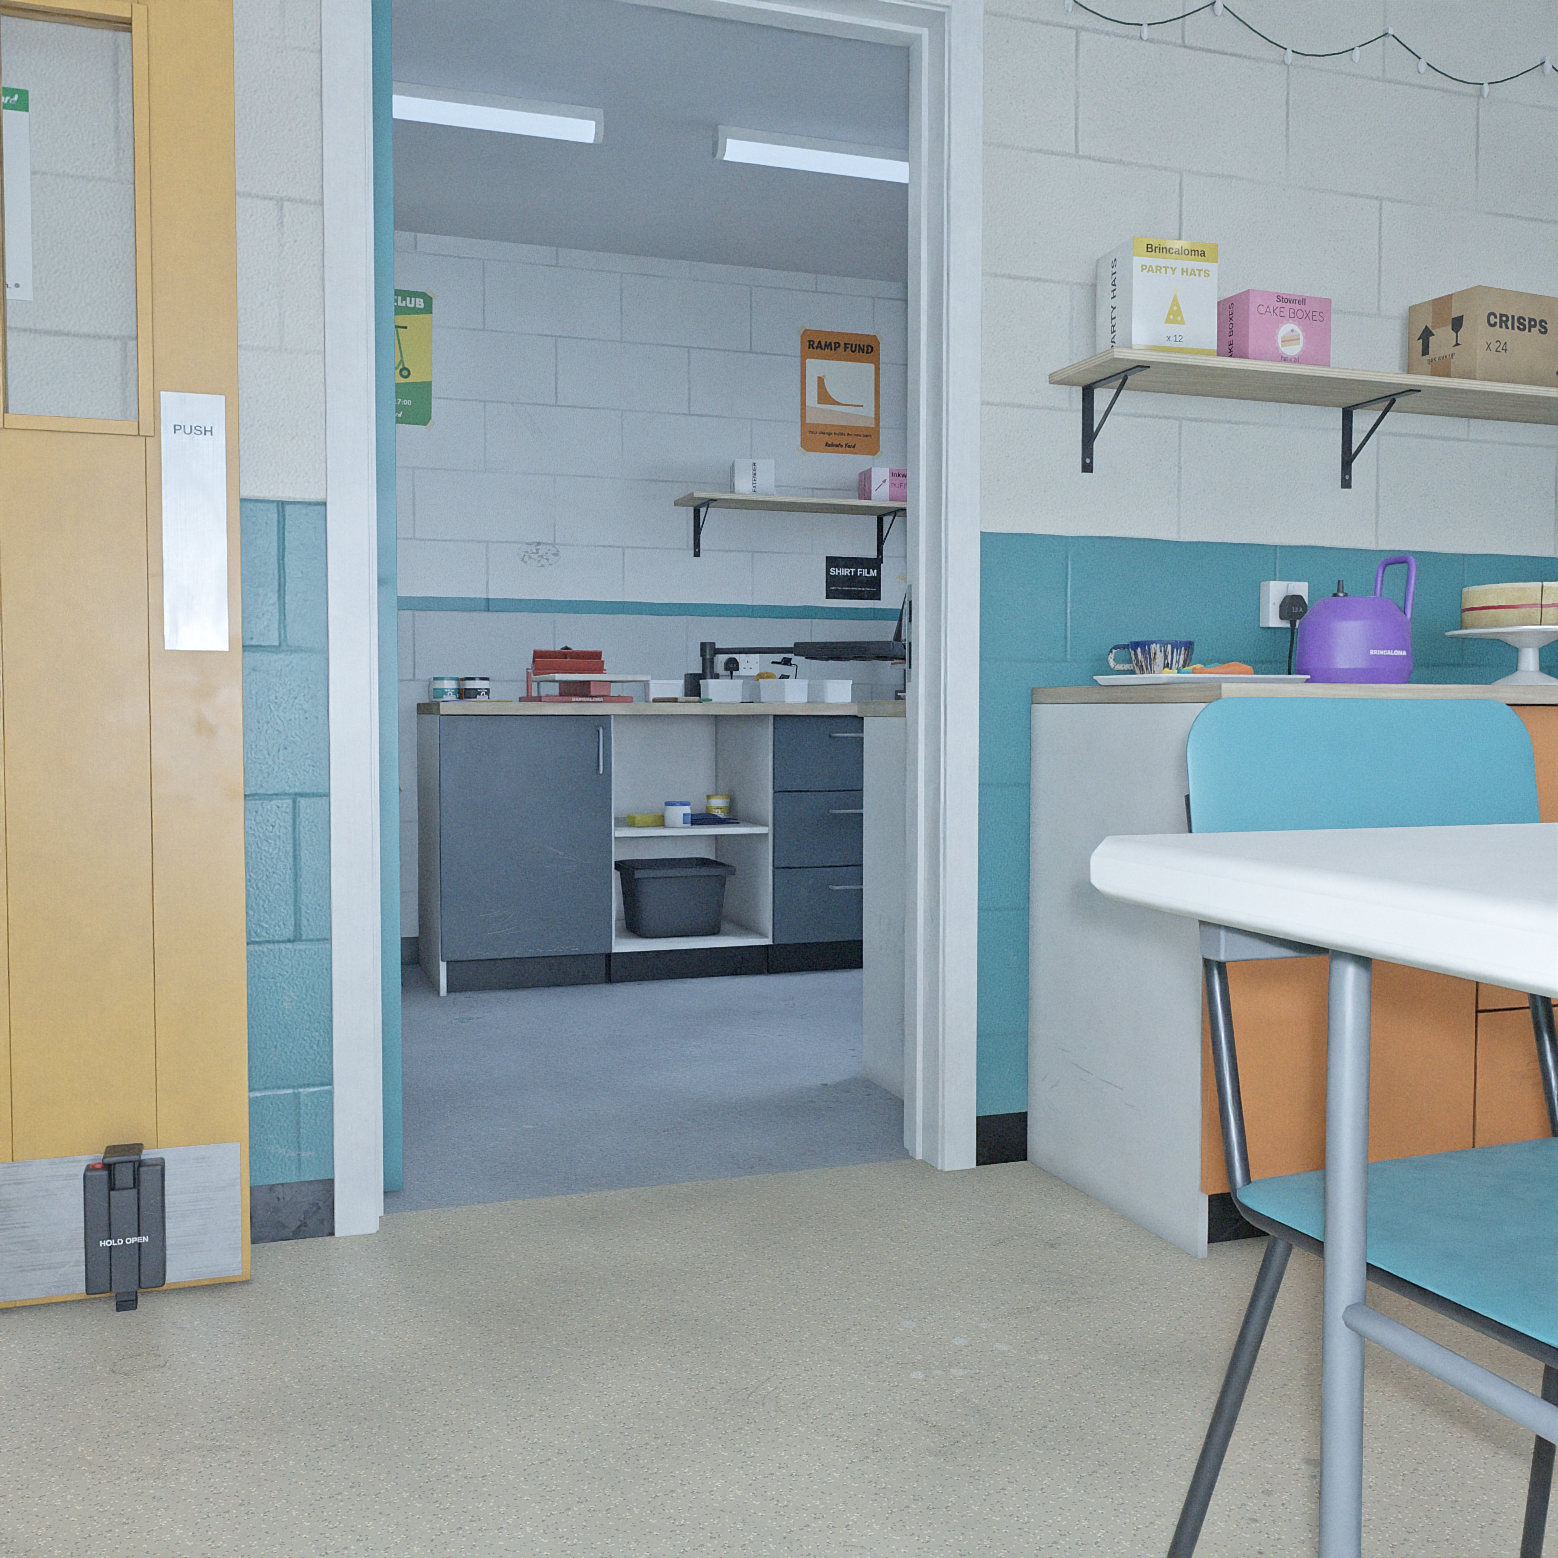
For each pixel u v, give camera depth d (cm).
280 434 230.7
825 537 531.6
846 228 476.6
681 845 517.5
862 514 533.9
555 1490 160.4
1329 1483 93.9
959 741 268.8
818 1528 153.0
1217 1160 226.5
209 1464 165.8
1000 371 270.1
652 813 476.0
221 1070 213.9
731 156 394.9
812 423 528.2
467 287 487.7
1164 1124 236.1
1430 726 133.2
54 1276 207.8
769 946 474.5
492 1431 173.4
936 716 270.7
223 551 211.0
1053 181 272.0
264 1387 184.6
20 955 204.8
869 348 534.0
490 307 490.4
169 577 208.9
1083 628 277.8
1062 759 264.2
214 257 209.2
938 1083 271.9
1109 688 249.5
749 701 524.9
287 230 229.8
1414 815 131.3
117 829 208.2
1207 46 281.3
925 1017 276.8
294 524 231.9
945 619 267.8
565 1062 354.9
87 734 206.4
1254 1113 228.3
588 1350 195.4
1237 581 288.3
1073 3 269.6
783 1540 150.8
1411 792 131.5
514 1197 256.6
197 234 208.4
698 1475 163.6
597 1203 253.6
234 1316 206.2
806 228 476.7
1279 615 287.5
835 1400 181.4
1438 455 302.6
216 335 209.7
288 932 234.1
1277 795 126.0
